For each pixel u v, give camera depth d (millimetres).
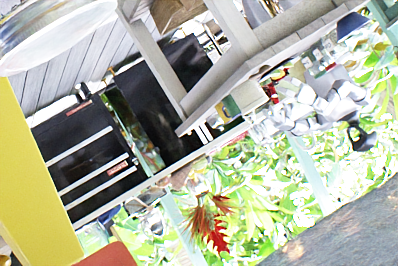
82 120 6407
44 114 6900
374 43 9140
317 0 3309
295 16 3280
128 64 6952
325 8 3303
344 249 6534
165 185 6316
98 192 6725
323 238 6972
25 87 5609
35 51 572
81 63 5899
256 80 3449
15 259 6033
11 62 563
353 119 4394
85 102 6450
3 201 1626
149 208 6464
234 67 3387
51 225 1634
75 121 6400
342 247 6589
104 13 582
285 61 3573
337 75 4372
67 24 555
